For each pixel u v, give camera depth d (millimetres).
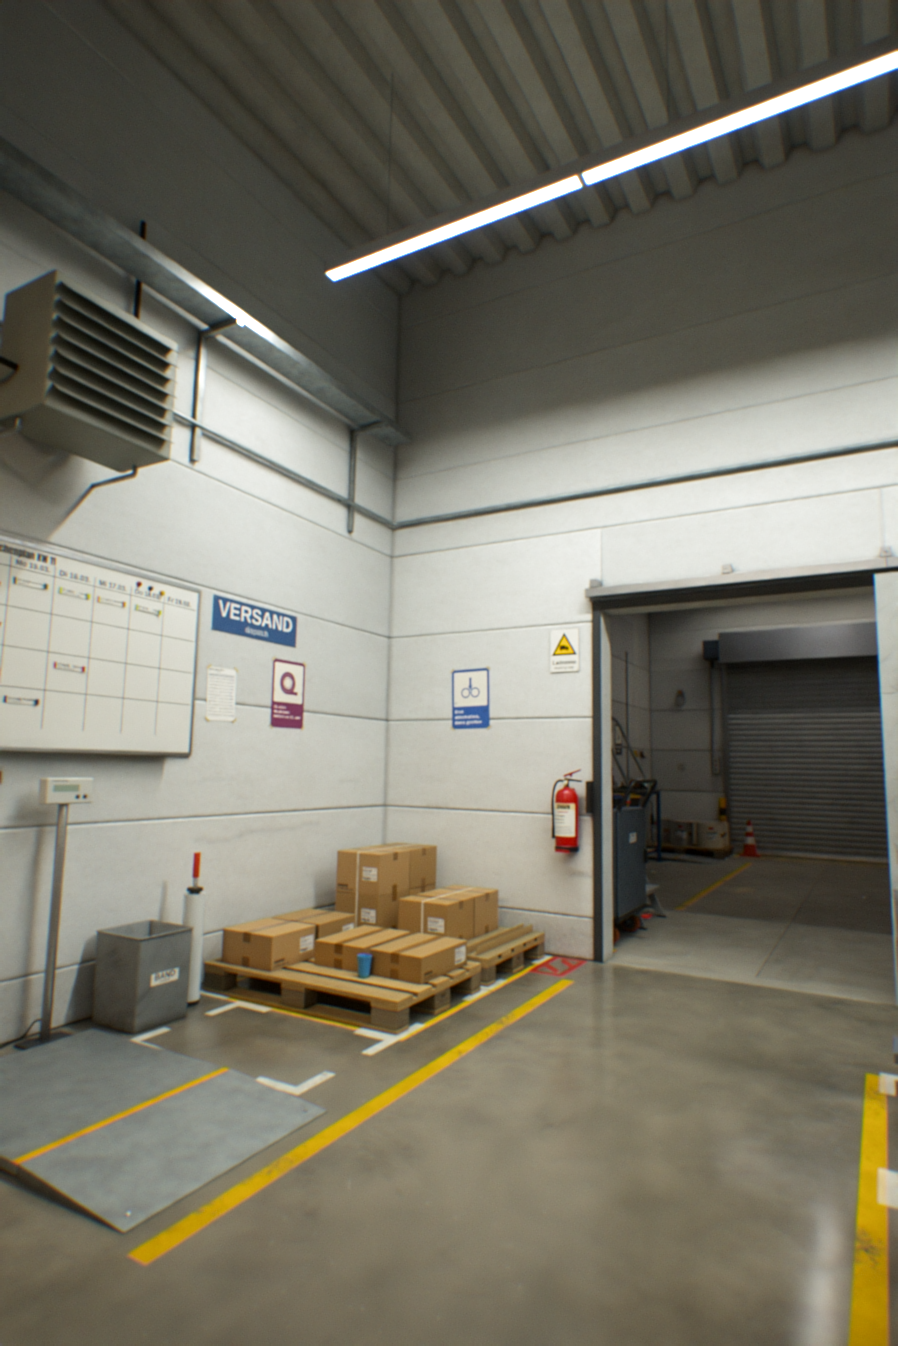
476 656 5345
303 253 5053
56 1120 2377
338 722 5148
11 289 3300
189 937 3540
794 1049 3241
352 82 4188
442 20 3831
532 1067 2990
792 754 10945
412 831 5435
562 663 5008
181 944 3498
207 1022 3435
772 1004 3868
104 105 3756
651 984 4189
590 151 4728
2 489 3226
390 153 4774
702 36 3887
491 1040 3278
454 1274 1759
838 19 3872
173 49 4031
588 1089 2794
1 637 3179
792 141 4624
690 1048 3229
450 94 4336
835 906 6796
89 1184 2059
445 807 5325
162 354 3371
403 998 3373
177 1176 2133
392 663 5695
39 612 3328
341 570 5255
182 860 3958
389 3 3812
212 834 4142
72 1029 3312
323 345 5196
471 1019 3547
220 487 4310
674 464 4800
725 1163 2283
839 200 4493
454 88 4308
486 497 5459
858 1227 1971
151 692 3820
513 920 4973
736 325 4709
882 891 7735
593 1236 1913
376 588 5614
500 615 5289
